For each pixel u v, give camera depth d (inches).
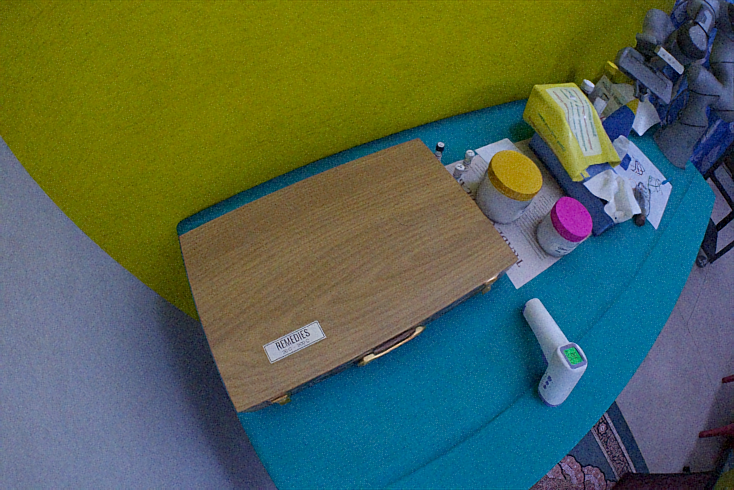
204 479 15.12
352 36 16.15
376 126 24.19
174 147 15.58
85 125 10.35
